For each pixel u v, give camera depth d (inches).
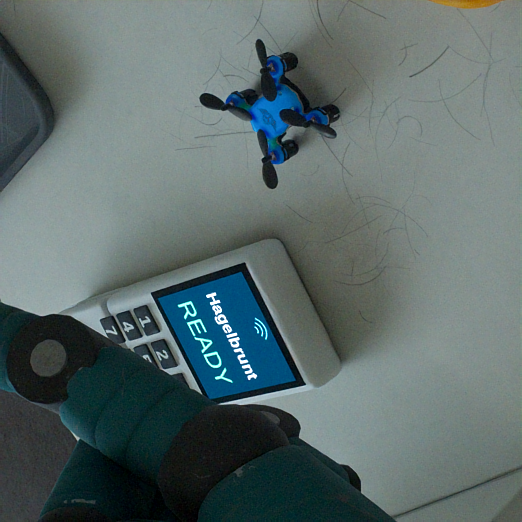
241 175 23.56
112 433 7.77
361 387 23.86
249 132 23.02
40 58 25.61
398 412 23.54
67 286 28.00
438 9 19.62
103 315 26.04
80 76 25.11
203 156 23.95
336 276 23.14
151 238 25.73
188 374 25.16
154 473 7.66
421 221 21.49
